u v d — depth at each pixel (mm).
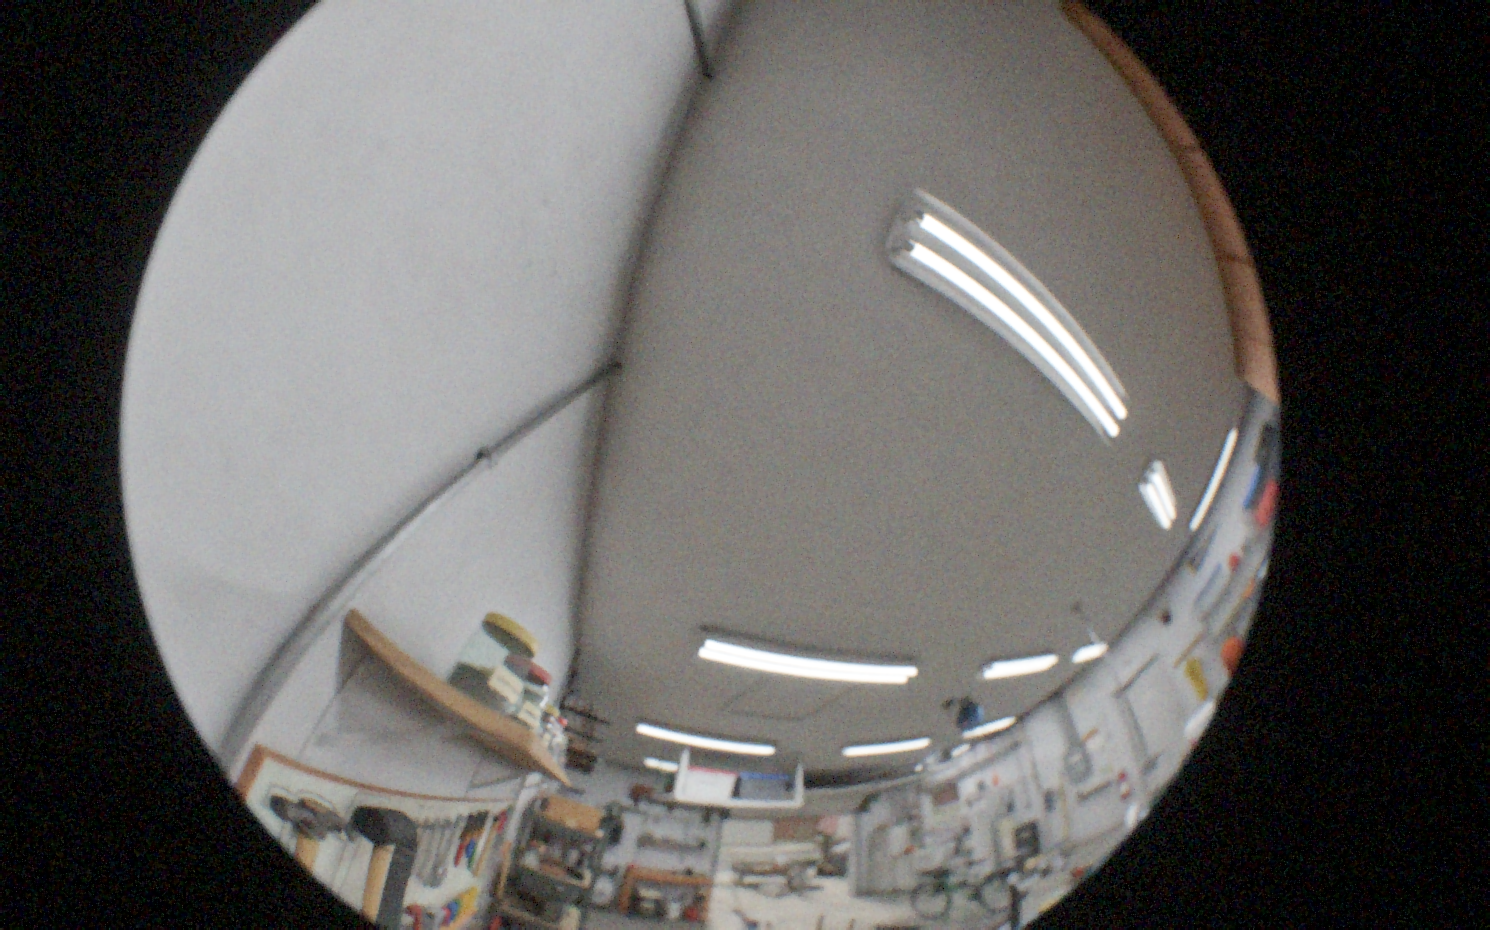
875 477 857
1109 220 309
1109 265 385
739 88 470
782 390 792
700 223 645
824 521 943
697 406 840
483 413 358
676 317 749
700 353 780
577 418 703
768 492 923
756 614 1176
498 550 486
